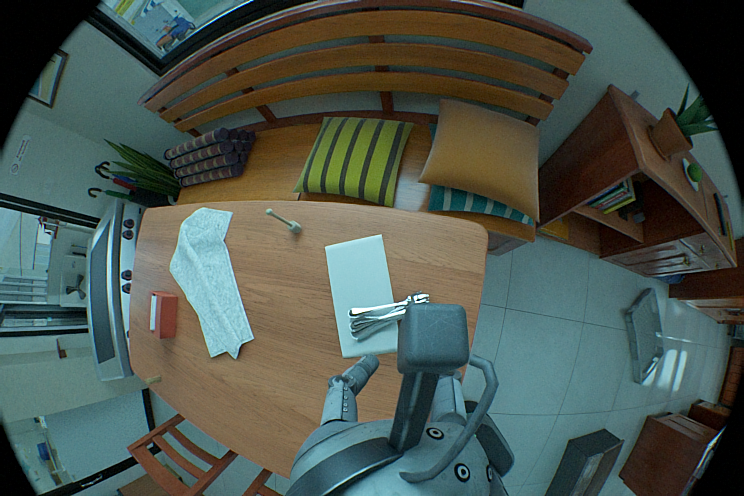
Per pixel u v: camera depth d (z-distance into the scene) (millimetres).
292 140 832
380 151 653
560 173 634
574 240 873
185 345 505
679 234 266
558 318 963
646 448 503
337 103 753
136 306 580
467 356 52
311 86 611
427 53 408
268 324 451
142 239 590
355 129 664
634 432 682
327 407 123
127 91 401
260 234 466
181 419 739
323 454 72
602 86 237
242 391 459
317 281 434
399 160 689
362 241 420
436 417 104
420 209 717
